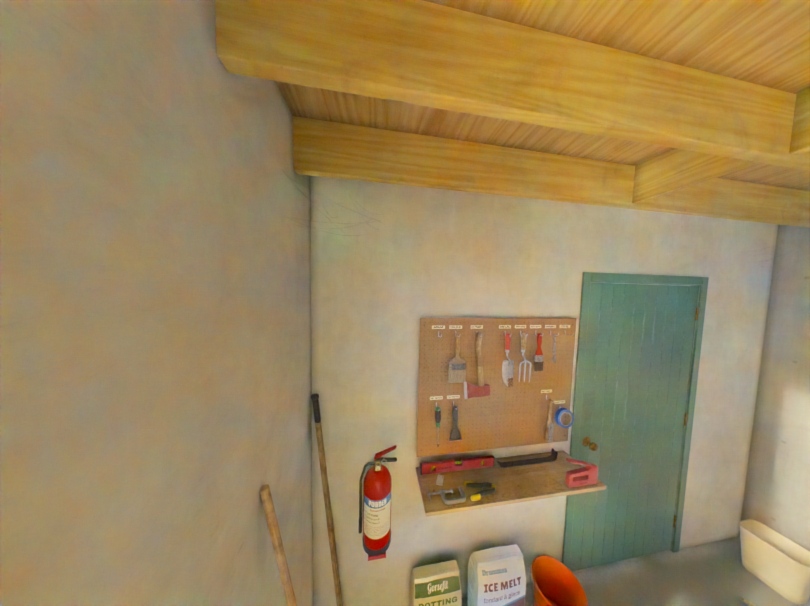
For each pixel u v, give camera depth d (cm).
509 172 97.3
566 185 102.4
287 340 79.4
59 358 22.1
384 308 113.9
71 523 23.1
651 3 48.3
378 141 87.2
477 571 116.9
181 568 36.4
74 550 23.3
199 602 40.3
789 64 60.1
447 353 118.6
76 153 23.1
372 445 117.7
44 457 21.1
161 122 32.2
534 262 126.5
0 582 18.7
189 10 36.7
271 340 67.1
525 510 137.0
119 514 27.4
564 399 133.2
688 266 145.7
